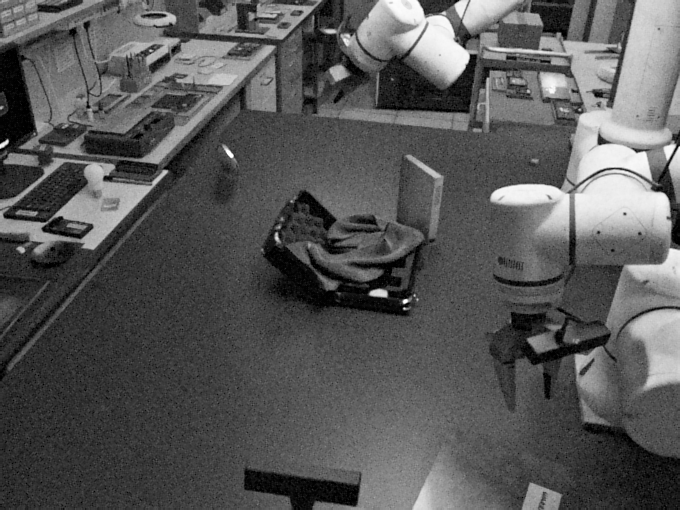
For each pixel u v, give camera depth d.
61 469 1.102
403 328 1.443
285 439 1.173
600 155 1.019
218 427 1.191
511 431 1.202
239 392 1.267
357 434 1.187
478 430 1.202
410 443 1.173
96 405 1.227
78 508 1.040
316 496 0.704
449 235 1.779
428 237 1.706
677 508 1.070
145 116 2.373
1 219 1.886
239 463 1.125
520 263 0.922
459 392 1.283
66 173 2.094
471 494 1.072
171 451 1.142
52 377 1.285
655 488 1.103
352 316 1.473
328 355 1.363
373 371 1.326
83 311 1.461
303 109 4.484
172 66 3.111
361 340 1.405
